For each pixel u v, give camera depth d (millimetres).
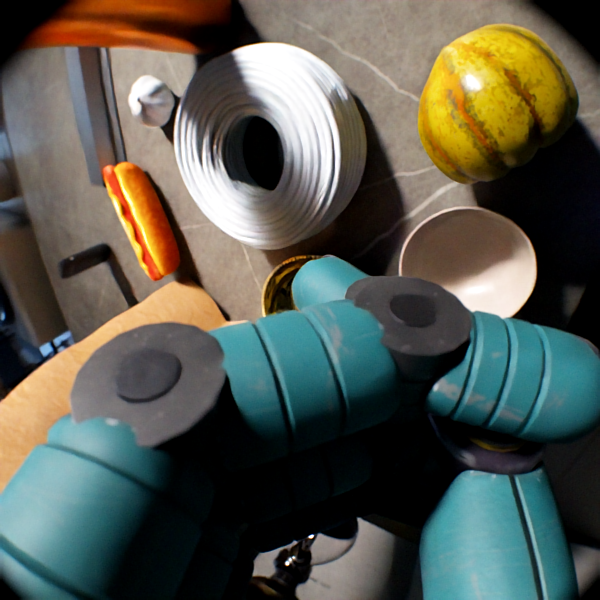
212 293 471
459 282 295
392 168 286
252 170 350
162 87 325
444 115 180
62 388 311
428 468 92
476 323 73
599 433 1185
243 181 320
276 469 85
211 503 59
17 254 700
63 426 52
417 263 287
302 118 245
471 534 71
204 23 259
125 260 534
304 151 259
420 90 247
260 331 70
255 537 109
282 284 391
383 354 66
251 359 62
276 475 85
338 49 258
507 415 67
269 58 238
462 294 292
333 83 249
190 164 315
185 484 51
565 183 229
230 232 332
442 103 179
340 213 328
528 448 83
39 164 530
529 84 154
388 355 66
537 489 75
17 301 734
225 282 449
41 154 514
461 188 267
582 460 1271
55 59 401
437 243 287
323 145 250
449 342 66
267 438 61
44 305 793
